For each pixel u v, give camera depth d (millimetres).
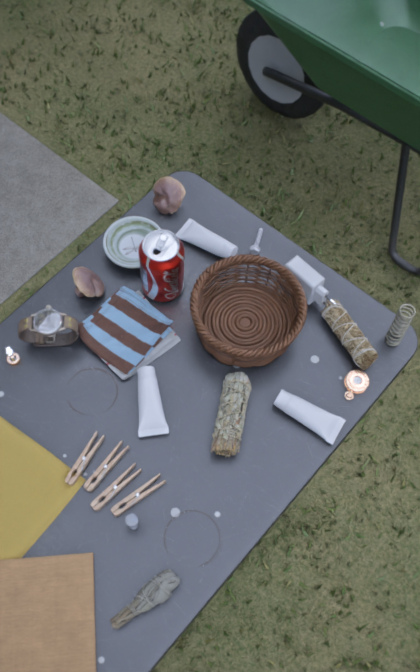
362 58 1761
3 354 984
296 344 992
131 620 838
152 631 833
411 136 1565
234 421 908
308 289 983
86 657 817
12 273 1880
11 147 2061
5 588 848
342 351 988
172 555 870
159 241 937
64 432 937
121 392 961
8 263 1894
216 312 1002
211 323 995
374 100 1534
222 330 990
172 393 961
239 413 923
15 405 953
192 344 992
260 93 2080
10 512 890
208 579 858
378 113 1577
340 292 1028
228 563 866
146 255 926
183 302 1020
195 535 880
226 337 987
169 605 846
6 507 893
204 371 974
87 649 821
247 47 1978
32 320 943
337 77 1560
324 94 1760
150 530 883
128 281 1035
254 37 1931
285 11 1652
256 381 968
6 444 927
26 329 938
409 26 1804
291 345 992
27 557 869
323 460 922
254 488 906
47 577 854
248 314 1000
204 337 926
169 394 960
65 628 830
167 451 926
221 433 901
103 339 984
